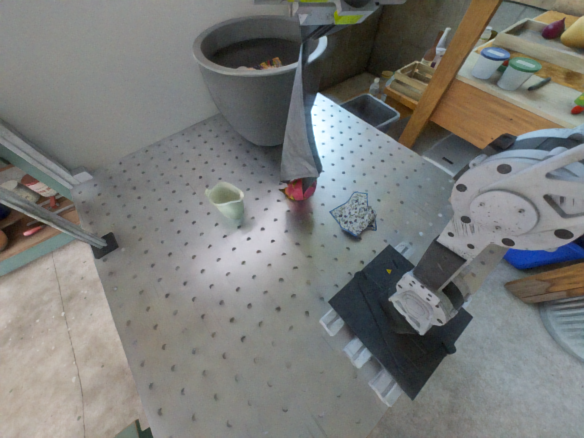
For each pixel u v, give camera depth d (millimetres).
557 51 876
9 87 527
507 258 1339
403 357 425
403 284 351
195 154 801
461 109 1022
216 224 652
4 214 1264
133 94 693
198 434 407
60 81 574
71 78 583
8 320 1233
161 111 779
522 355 1100
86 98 629
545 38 993
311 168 398
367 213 615
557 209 143
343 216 648
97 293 1302
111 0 537
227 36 706
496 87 903
